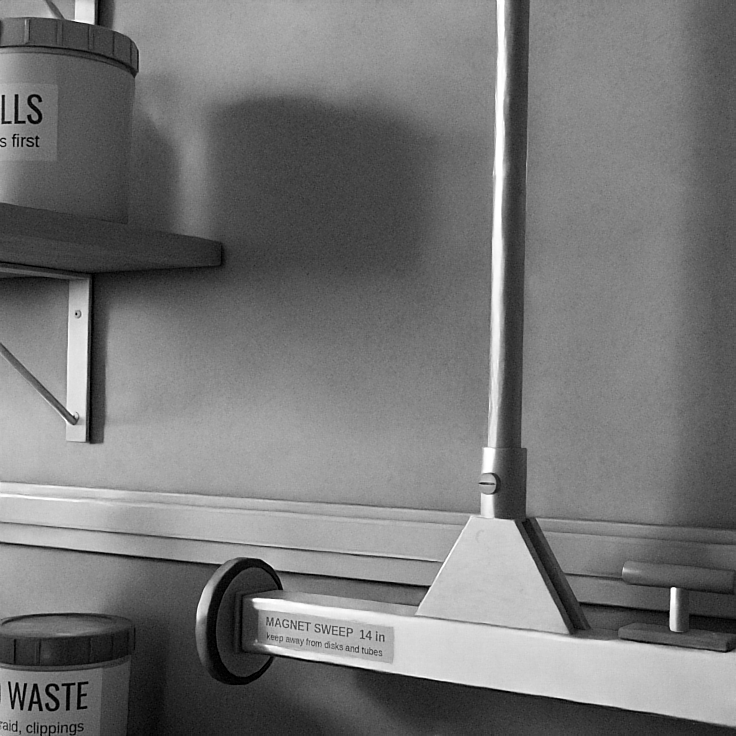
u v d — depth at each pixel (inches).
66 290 40.26
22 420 41.16
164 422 37.87
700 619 28.93
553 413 31.07
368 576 33.44
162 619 37.65
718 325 28.94
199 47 37.59
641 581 26.89
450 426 32.61
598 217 30.60
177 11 38.10
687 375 29.29
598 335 30.50
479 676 28.27
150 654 37.86
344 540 33.56
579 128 30.94
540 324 31.34
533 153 31.58
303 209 35.35
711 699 25.45
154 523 37.17
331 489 34.55
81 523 38.77
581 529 30.25
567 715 30.61
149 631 37.91
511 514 28.44
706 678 25.52
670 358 29.52
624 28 30.39
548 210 31.32
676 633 26.27
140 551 37.80
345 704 34.06
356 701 33.88
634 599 29.48
